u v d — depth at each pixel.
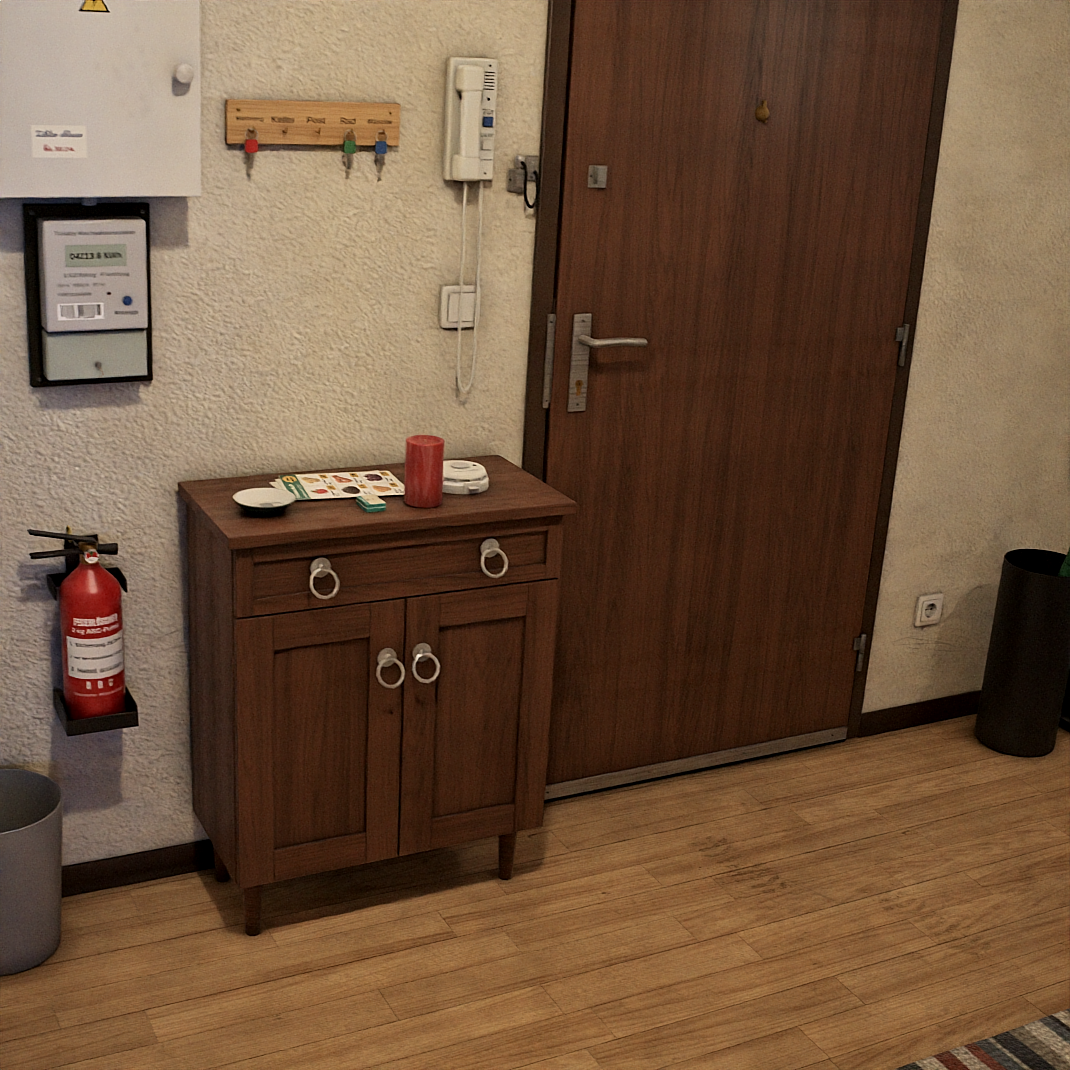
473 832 2.883
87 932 2.767
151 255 2.575
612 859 3.125
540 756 2.898
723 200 3.048
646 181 2.952
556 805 3.329
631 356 3.066
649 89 2.891
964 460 3.618
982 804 3.438
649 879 3.059
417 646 2.688
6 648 2.678
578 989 2.692
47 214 2.459
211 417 2.718
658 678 3.371
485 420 2.979
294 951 2.752
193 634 2.786
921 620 3.708
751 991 2.714
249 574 2.496
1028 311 3.560
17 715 2.727
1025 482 3.740
